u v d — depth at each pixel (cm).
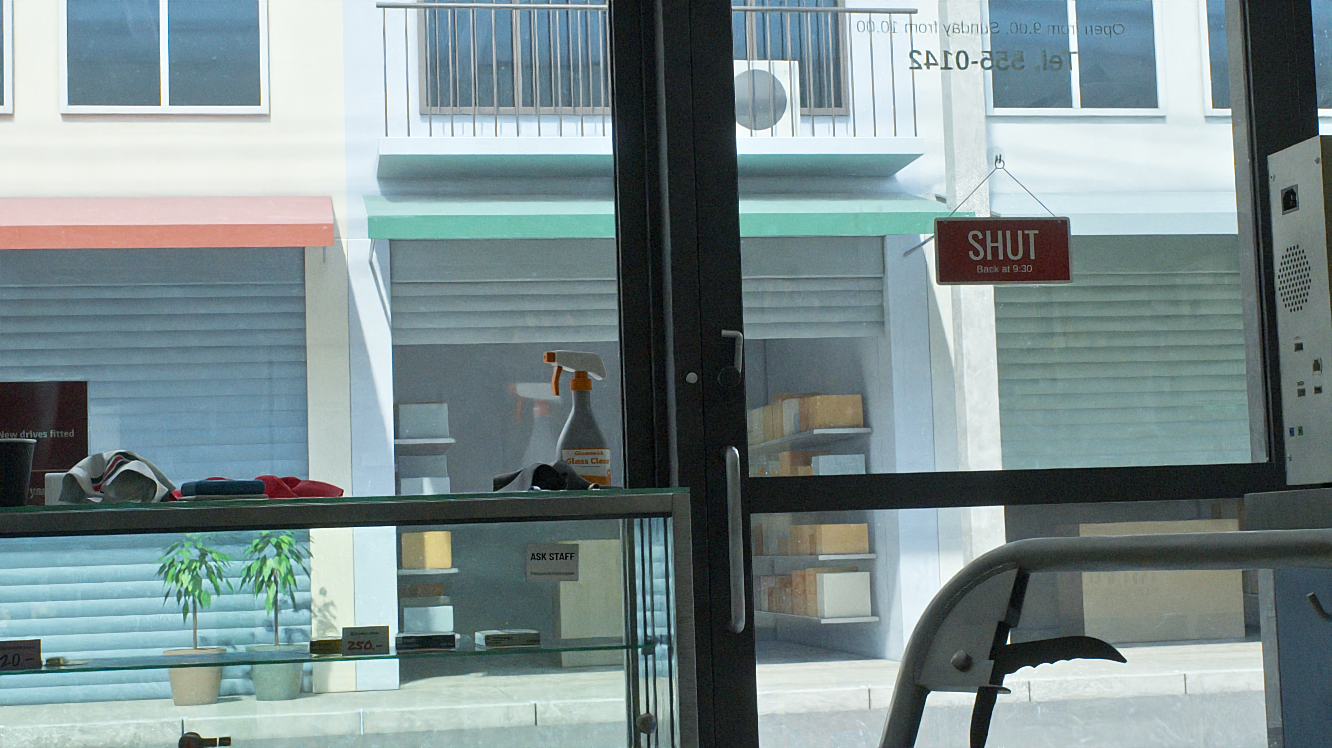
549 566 276.6
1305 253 179.3
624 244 347.4
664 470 343.1
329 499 270.0
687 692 275.5
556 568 276.8
